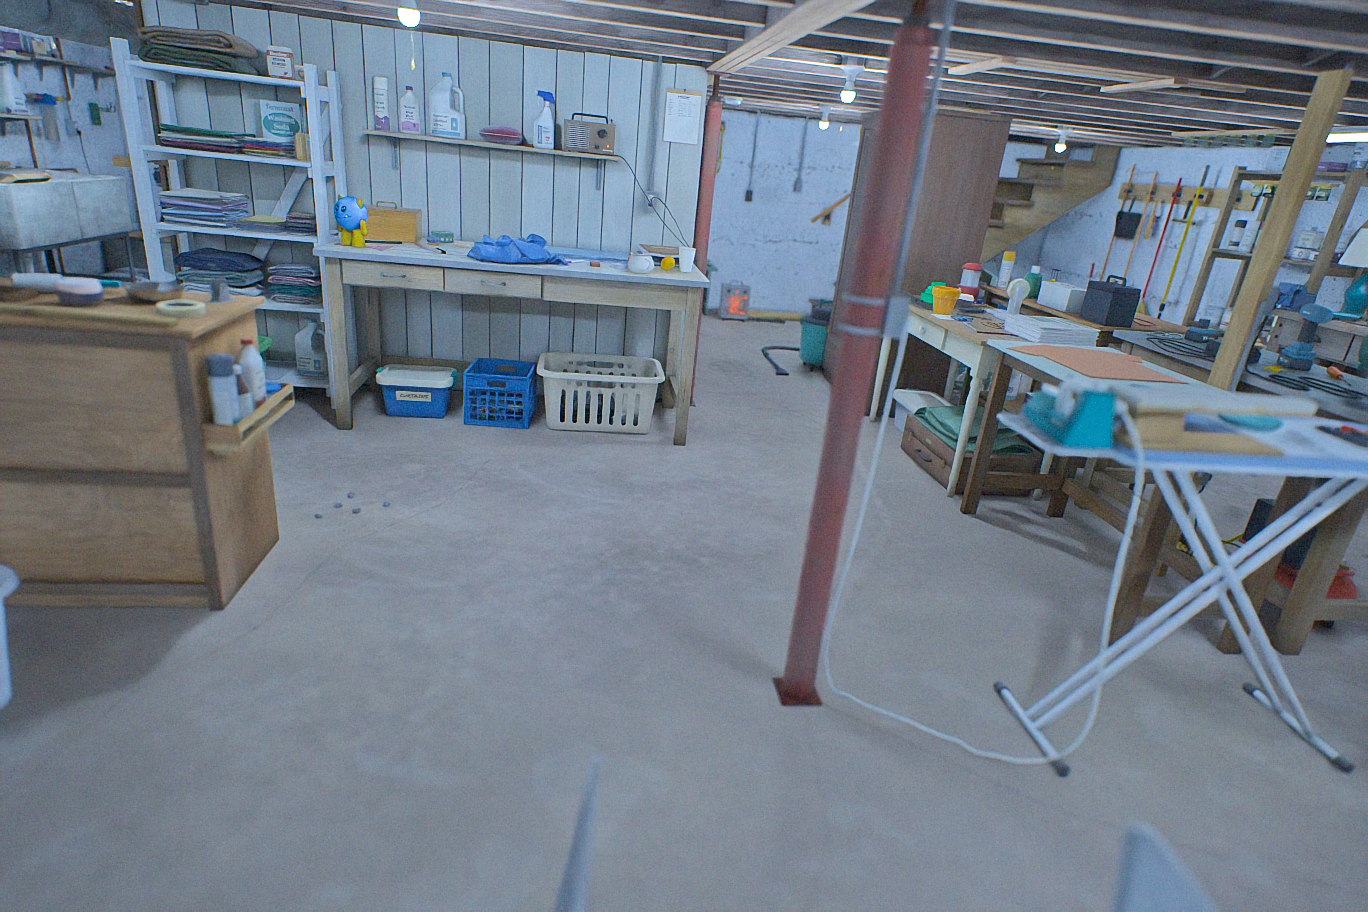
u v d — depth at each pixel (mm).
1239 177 5283
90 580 2256
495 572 2688
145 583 2277
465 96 3970
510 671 2196
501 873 1595
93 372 2047
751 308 7908
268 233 3738
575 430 4089
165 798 1691
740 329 7057
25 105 5290
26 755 1768
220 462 2271
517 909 1524
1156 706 2349
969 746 2095
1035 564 3162
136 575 2268
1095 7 2068
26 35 5335
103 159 6408
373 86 3902
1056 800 1942
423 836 1660
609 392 4008
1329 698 2484
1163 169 6450
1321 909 1725
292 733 1900
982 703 2274
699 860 1670
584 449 3866
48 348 2012
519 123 4047
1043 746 2095
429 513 3054
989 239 7074
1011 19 2430
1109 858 1791
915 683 2332
